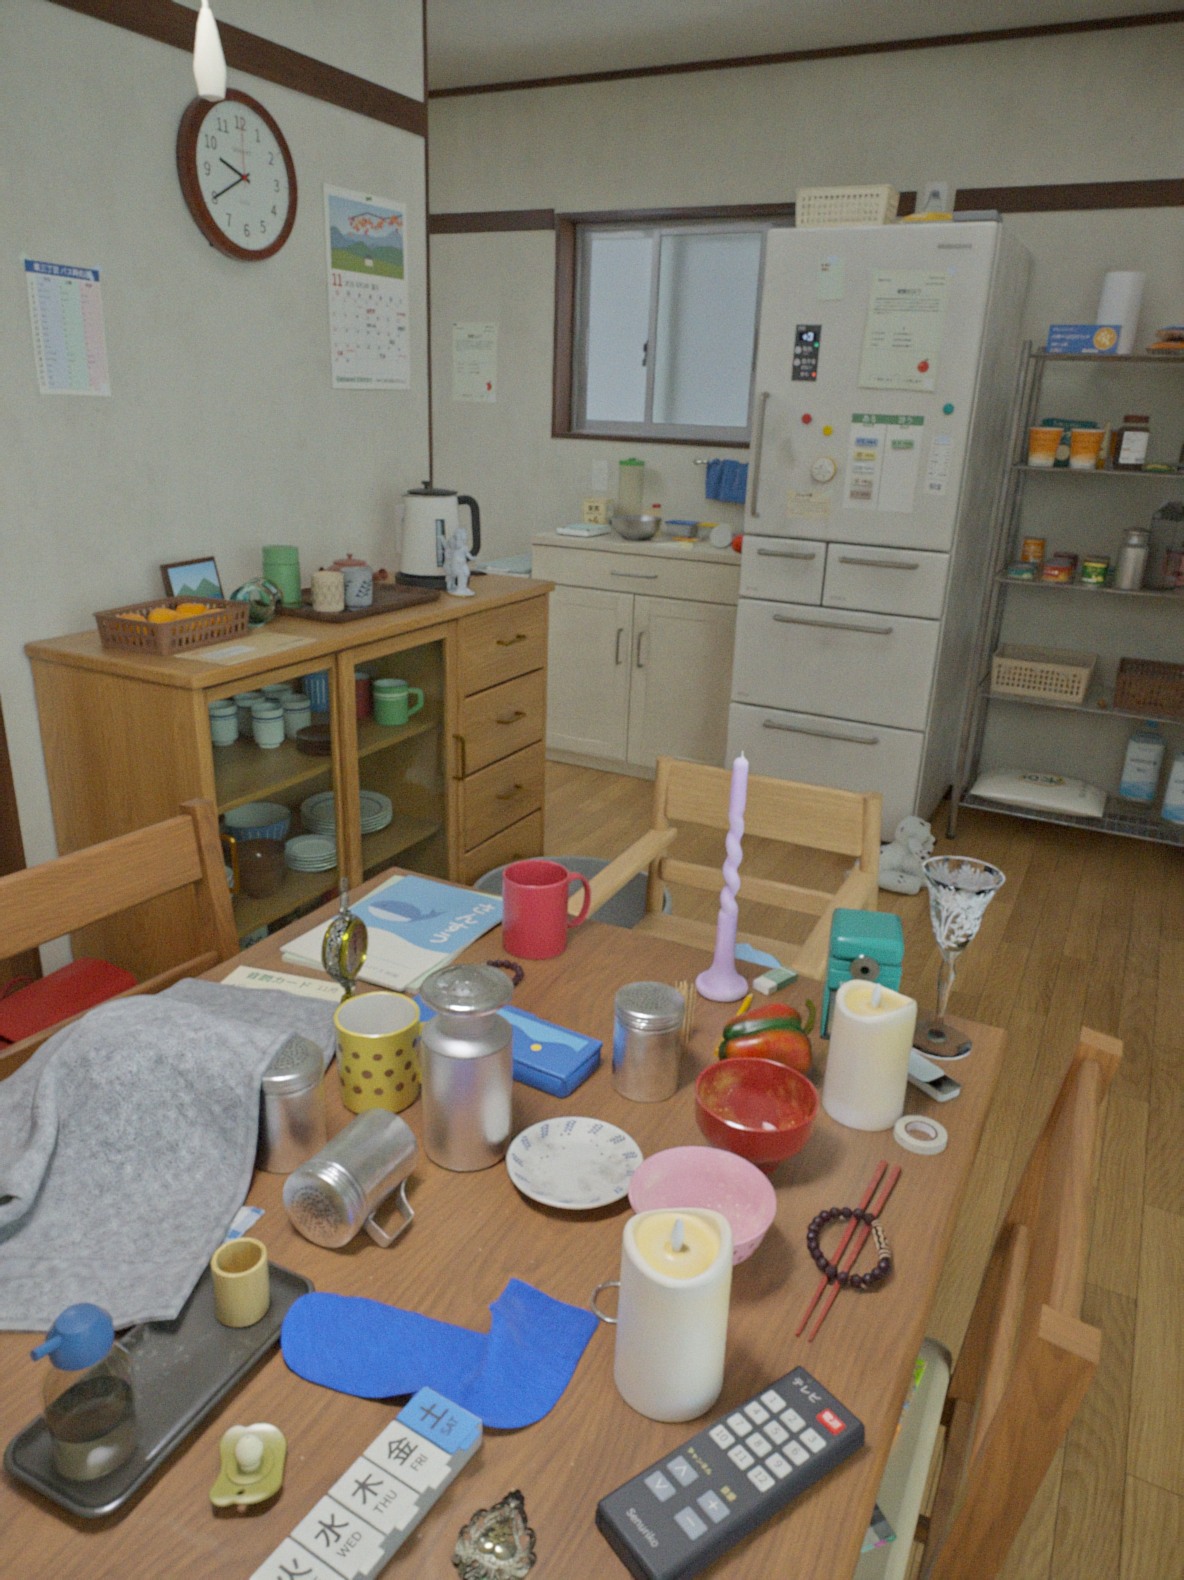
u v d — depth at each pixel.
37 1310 0.800
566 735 4.153
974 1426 0.835
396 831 2.563
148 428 2.101
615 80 3.815
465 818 2.615
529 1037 1.117
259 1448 0.678
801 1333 0.809
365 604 2.284
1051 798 3.508
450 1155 0.957
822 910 1.718
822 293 3.035
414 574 2.589
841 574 3.236
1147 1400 1.591
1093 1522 1.414
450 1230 0.896
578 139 3.933
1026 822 3.799
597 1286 0.842
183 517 2.215
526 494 4.439
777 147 3.634
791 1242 0.896
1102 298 3.193
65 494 1.971
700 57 3.610
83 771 1.978
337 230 2.443
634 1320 0.722
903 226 2.899
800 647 3.358
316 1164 0.863
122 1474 0.682
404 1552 0.647
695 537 4.056
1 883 1.210
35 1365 0.761
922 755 3.309
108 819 1.984
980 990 2.694
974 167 3.390
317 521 2.565
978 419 3.075
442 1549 0.650
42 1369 0.758
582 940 1.379
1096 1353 0.642
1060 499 3.542
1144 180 3.191
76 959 2.156
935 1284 0.865
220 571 2.329
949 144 3.403
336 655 2.128
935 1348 1.132
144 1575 0.630
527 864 1.367
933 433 3.008
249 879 2.158
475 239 4.227
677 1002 1.056
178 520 2.206
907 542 3.122
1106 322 3.188
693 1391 0.729
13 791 1.986
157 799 1.905
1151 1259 1.856
